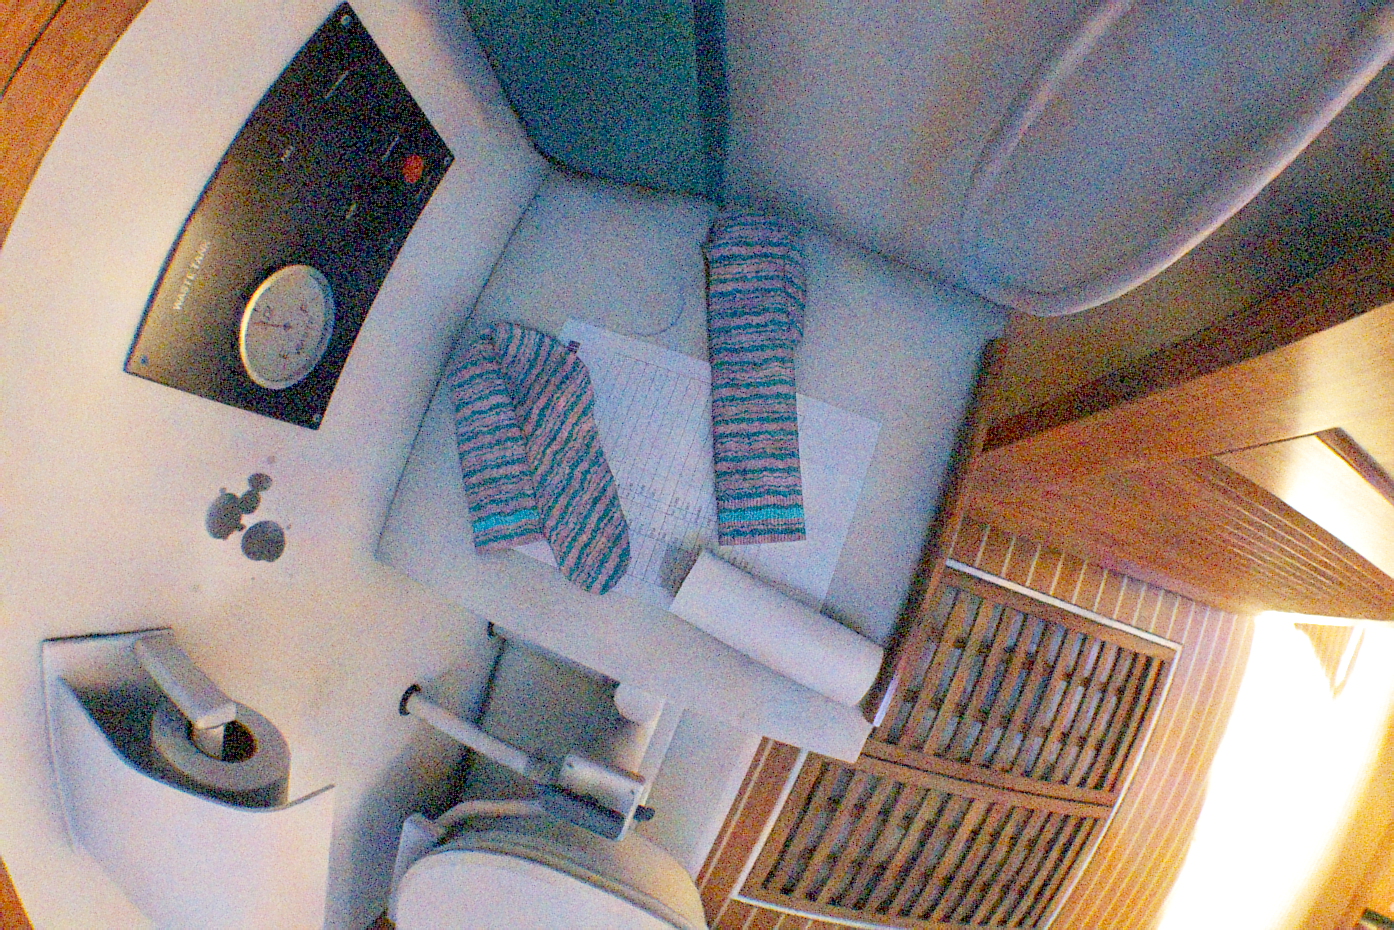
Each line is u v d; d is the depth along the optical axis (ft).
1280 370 0.562
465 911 1.225
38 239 0.220
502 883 1.245
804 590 1.246
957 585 2.919
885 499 1.275
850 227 1.301
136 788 0.329
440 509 1.274
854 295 1.340
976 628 2.886
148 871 0.306
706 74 0.799
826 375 1.313
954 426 1.297
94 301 0.347
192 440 0.604
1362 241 0.450
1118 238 0.882
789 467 1.255
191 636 0.655
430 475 1.285
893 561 1.256
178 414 0.561
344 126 0.661
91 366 0.371
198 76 0.355
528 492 1.237
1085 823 2.691
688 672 1.225
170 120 0.351
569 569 1.226
